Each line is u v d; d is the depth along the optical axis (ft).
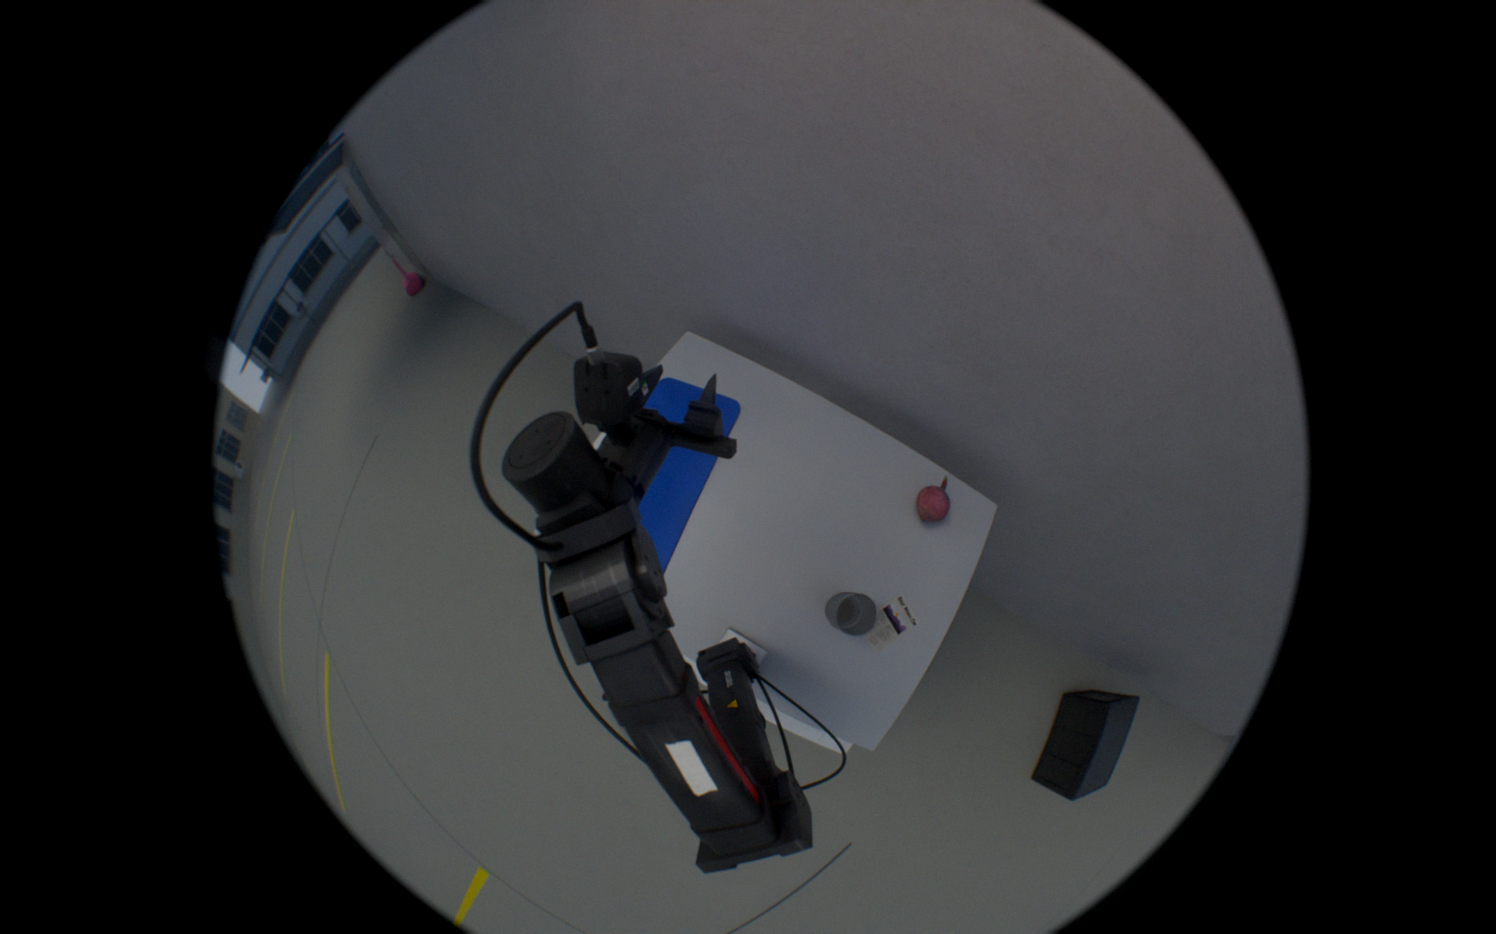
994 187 0.768
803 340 2.323
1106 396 1.111
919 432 2.453
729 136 1.107
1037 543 2.582
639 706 0.555
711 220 1.701
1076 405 1.305
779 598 2.030
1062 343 1.118
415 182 2.104
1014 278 1.052
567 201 1.971
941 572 2.067
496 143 1.375
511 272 3.835
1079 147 0.378
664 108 1.013
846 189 1.156
